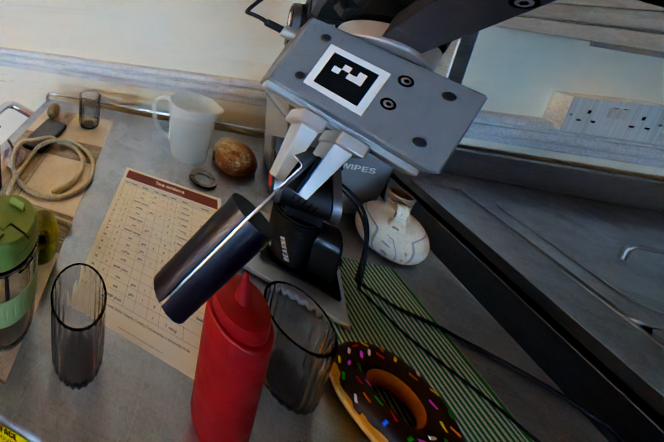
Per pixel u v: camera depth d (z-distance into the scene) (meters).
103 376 0.308
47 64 1.014
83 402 0.289
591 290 0.427
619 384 0.354
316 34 0.212
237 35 0.813
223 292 0.245
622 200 0.597
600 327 0.382
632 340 0.369
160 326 0.353
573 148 0.628
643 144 0.593
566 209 0.576
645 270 0.452
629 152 0.595
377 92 0.187
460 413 0.287
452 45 0.611
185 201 0.549
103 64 0.940
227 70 0.841
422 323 0.362
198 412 0.265
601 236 0.512
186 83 0.869
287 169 0.198
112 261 0.430
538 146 0.648
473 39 0.591
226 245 0.183
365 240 0.396
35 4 1.004
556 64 0.619
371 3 0.210
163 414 0.282
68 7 0.965
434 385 0.307
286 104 0.563
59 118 0.842
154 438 0.268
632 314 0.393
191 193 0.569
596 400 0.365
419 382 0.284
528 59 0.631
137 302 0.377
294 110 0.219
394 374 0.293
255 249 0.177
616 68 0.592
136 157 0.676
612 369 0.355
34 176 0.602
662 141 0.576
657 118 0.565
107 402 0.289
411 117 0.178
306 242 0.399
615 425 0.349
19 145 0.631
